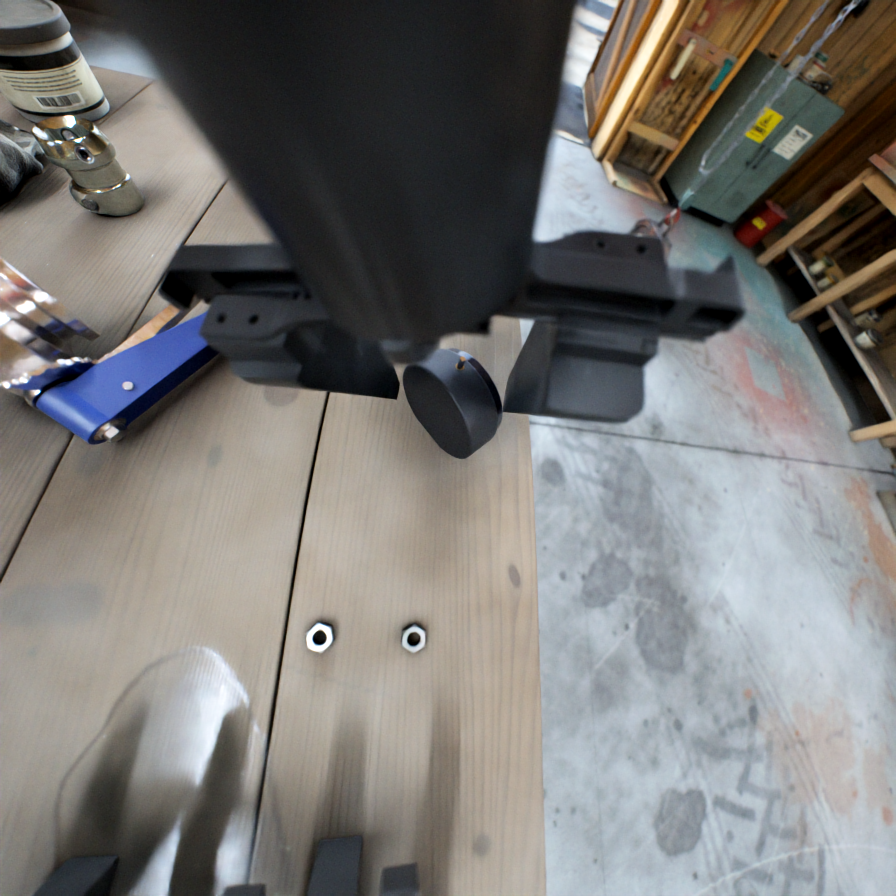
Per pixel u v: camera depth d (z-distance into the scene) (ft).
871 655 3.801
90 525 0.440
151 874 0.317
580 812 2.419
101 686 0.374
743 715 3.069
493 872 0.394
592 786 2.518
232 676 0.418
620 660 3.017
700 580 3.596
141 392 0.473
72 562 0.417
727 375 5.368
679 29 5.257
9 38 0.577
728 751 2.885
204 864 0.332
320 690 0.438
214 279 0.263
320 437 0.590
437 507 0.591
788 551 4.137
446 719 0.461
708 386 5.080
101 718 0.361
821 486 4.905
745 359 5.760
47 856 0.300
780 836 2.661
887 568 4.572
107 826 0.323
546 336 0.303
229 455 0.535
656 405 4.547
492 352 0.764
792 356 6.387
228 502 0.506
